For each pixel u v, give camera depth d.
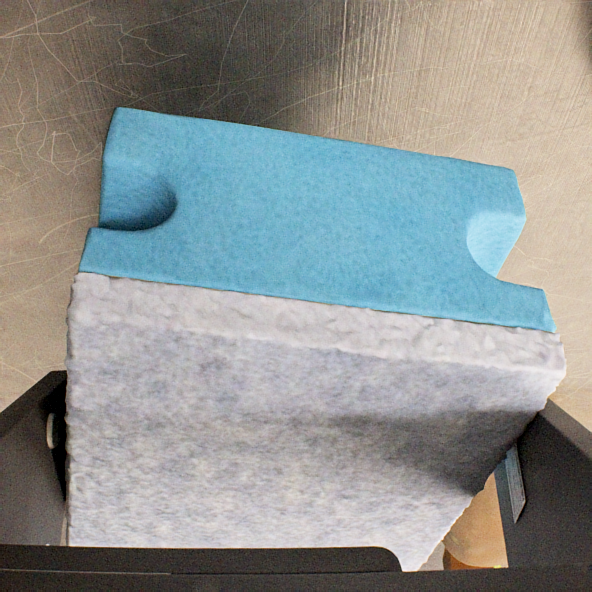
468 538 0.381
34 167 0.198
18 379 0.309
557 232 0.240
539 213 0.230
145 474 0.149
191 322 0.121
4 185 0.203
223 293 0.125
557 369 0.129
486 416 0.137
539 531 0.134
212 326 0.121
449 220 0.145
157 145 0.142
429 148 0.202
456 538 0.392
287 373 0.128
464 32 0.168
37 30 0.159
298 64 0.174
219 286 0.126
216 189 0.139
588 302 0.282
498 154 0.205
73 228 0.222
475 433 0.141
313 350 0.124
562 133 0.199
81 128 0.186
